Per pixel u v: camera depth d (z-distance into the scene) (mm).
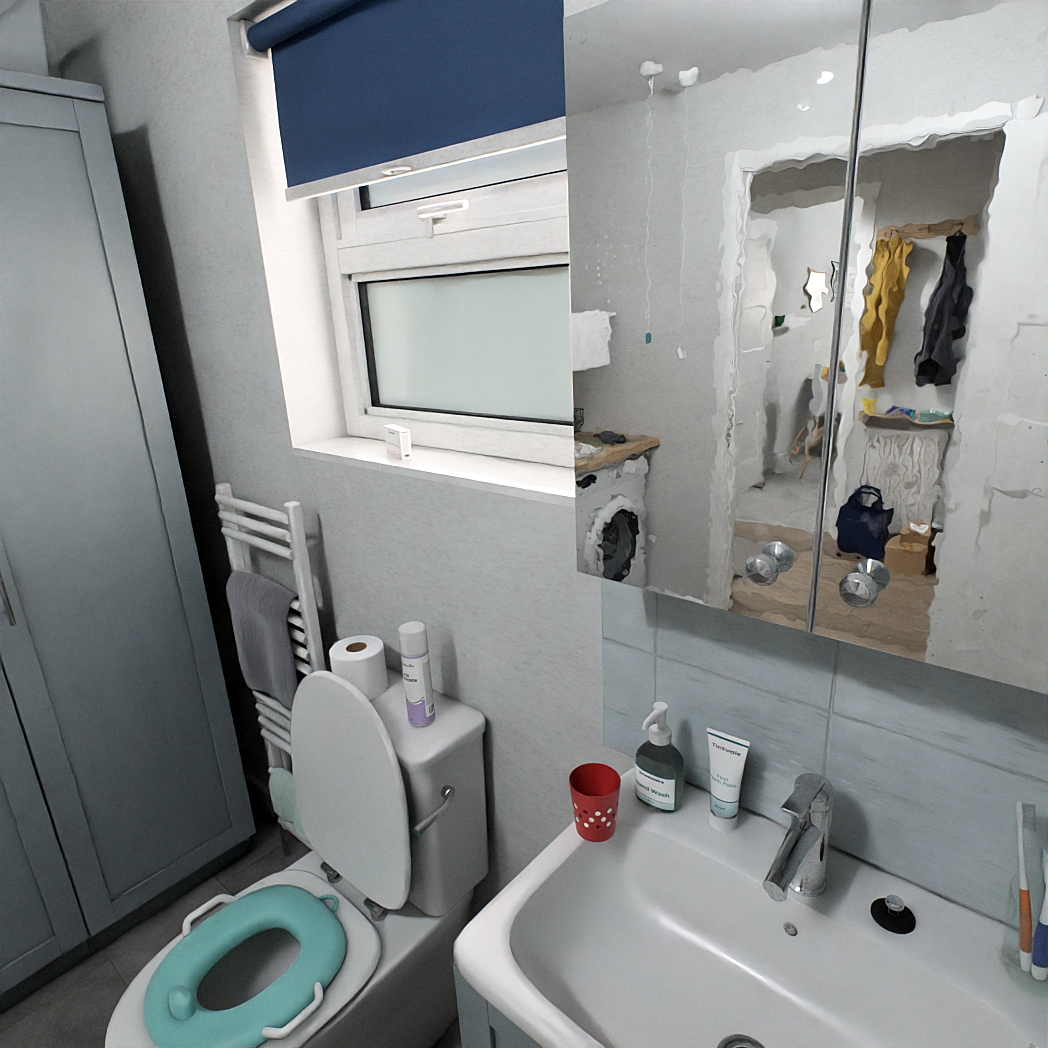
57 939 1653
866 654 824
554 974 895
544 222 1142
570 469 1235
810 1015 845
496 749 1370
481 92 1048
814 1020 840
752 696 942
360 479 1426
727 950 923
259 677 1727
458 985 831
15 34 1744
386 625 1511
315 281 1541
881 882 869
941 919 815
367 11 1160
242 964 1377
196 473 1944
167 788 1808
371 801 1277
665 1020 855
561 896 928
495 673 1307
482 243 1240
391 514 1388
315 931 1279
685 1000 878
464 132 1089
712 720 997
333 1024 1170
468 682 1371
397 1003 1342
